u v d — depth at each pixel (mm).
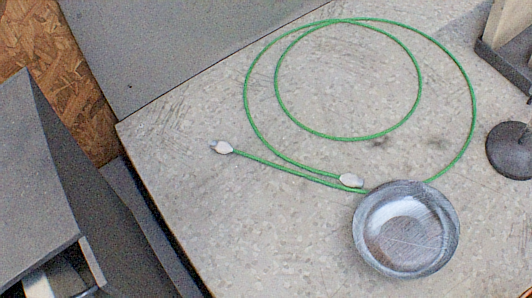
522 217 412
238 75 511
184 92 495
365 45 542
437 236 393
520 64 527
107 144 480
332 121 476
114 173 484
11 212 198
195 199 417
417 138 465
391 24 565
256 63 522
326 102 490
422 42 548
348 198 424
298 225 406
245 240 395
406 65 525
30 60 343
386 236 396
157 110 479
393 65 524
